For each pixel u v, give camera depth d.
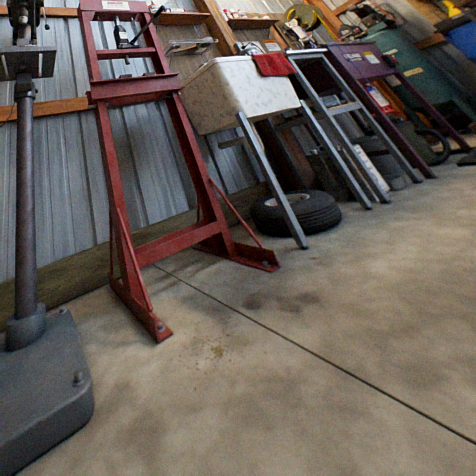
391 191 1.215
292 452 0.343
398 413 0.354
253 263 0.883
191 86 1.478
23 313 0.733
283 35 2.691
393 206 1.056
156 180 1.409
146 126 1.586
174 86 1.368
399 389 0.383
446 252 0.670
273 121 1.738
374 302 0.566
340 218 1.039
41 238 1.101
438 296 0.535
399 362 0.422
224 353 0.539
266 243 1.033
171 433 0.409
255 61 1.391
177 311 0.734
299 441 0.353
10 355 0.662
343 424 0.358
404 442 0.322
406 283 0.597
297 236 0.911
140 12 1.791
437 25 2.152
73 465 0.401
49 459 0.420
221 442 0.377
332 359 0.459
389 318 0.513
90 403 0.483
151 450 0.392
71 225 1.165
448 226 0.791
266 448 0.355
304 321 0.566
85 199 1.258
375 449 0.323
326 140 1.239
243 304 0.684
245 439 0.373
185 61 1.973
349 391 0.399
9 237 1.069
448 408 0.344
